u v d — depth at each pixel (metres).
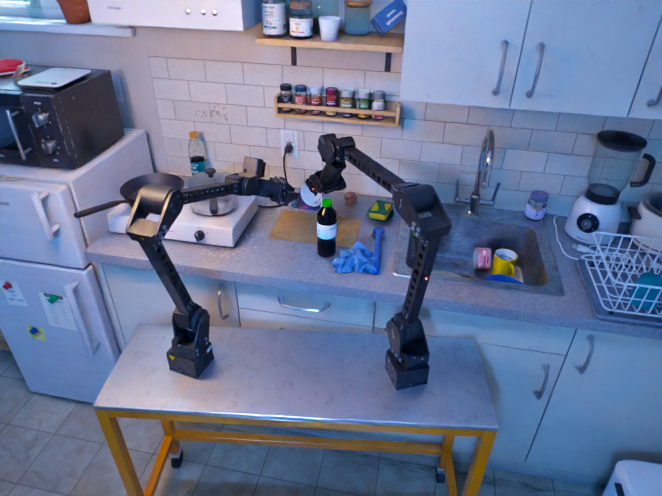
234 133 1.992
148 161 2.068
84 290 1.798
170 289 1.267
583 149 1.759
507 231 1.862
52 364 2.089
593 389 1.600
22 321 1.969
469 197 1.868
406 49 1.397
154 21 1.512
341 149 1.433
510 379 1.646
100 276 1.840
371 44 1.515
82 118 1.675
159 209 1.129
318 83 1.817
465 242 1.918
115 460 1.465
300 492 1.913
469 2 1.303
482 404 1.353
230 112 1.946
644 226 1.665
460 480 1.964
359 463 2.019
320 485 1.938
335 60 1.767
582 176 1.813
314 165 2.000
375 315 1.610
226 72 1.862
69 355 2.031
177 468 1.987
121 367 1.442
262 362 1.468
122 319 1.864
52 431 2.118
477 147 1.830
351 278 1.554
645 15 1.242
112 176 1.838
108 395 1.358
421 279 1.223
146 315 1.825
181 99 1.957
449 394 1.380
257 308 1.696
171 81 1.924
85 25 1.858
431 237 1.130
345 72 1.776
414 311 1.306
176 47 1.854
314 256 1.651
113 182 1.848
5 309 1.949
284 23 1.558
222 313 1.689
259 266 1.599
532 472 1.983
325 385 1.400
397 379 1.366
